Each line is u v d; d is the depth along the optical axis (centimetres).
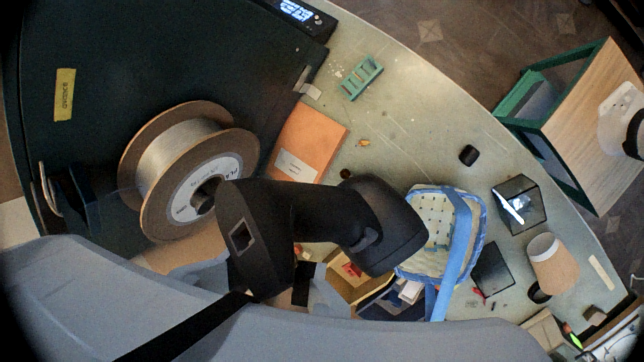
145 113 19.8
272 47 30.3
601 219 84.4
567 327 31.7
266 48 29.5
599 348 30.0
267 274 7.9
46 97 9.3
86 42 10.2
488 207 41.8
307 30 35.6
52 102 10.0
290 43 33.0
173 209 23.7
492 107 101.2
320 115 49.4
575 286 35.8
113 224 23.8
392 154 46.8
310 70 44.5
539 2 74.6
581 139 40.1
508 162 38.3
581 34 69.0
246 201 8.9
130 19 12.2
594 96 35.8
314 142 51.5
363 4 110.7
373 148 48.0
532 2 76.4
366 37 42.5
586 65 36.2
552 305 39.1
